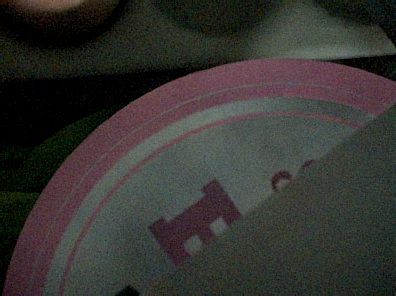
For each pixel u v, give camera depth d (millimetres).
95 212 127
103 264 127
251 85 128
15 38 319
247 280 59
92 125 289
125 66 315
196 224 128
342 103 129
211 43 321
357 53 325
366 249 51
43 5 307
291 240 61
